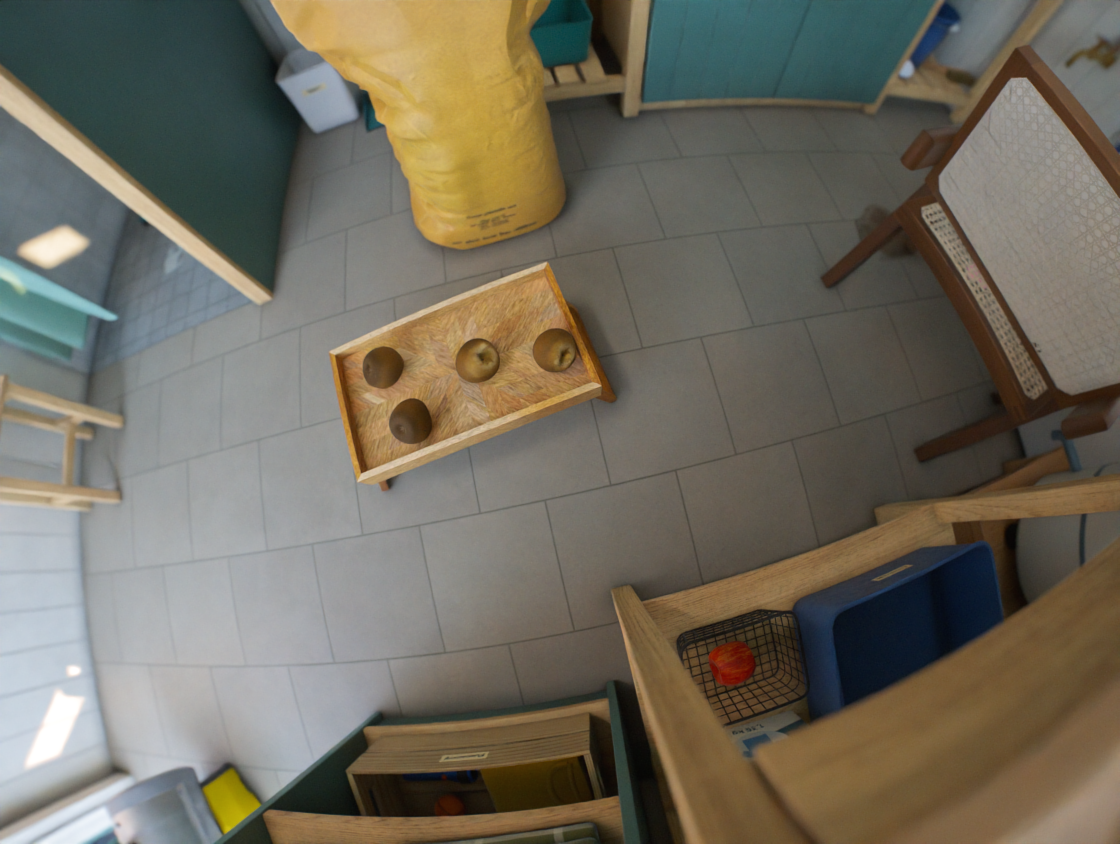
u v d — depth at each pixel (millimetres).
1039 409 638
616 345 1038
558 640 883
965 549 551
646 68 1033
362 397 816
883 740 151
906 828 95
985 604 557
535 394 813
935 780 111
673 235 1113
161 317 1091
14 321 650
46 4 295
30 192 764
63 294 722
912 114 1290
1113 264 328
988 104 408
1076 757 74
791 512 941
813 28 903
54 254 887
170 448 988
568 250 1103
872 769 135
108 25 420
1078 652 130
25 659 612
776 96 1171
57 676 686
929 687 176
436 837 406
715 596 699
